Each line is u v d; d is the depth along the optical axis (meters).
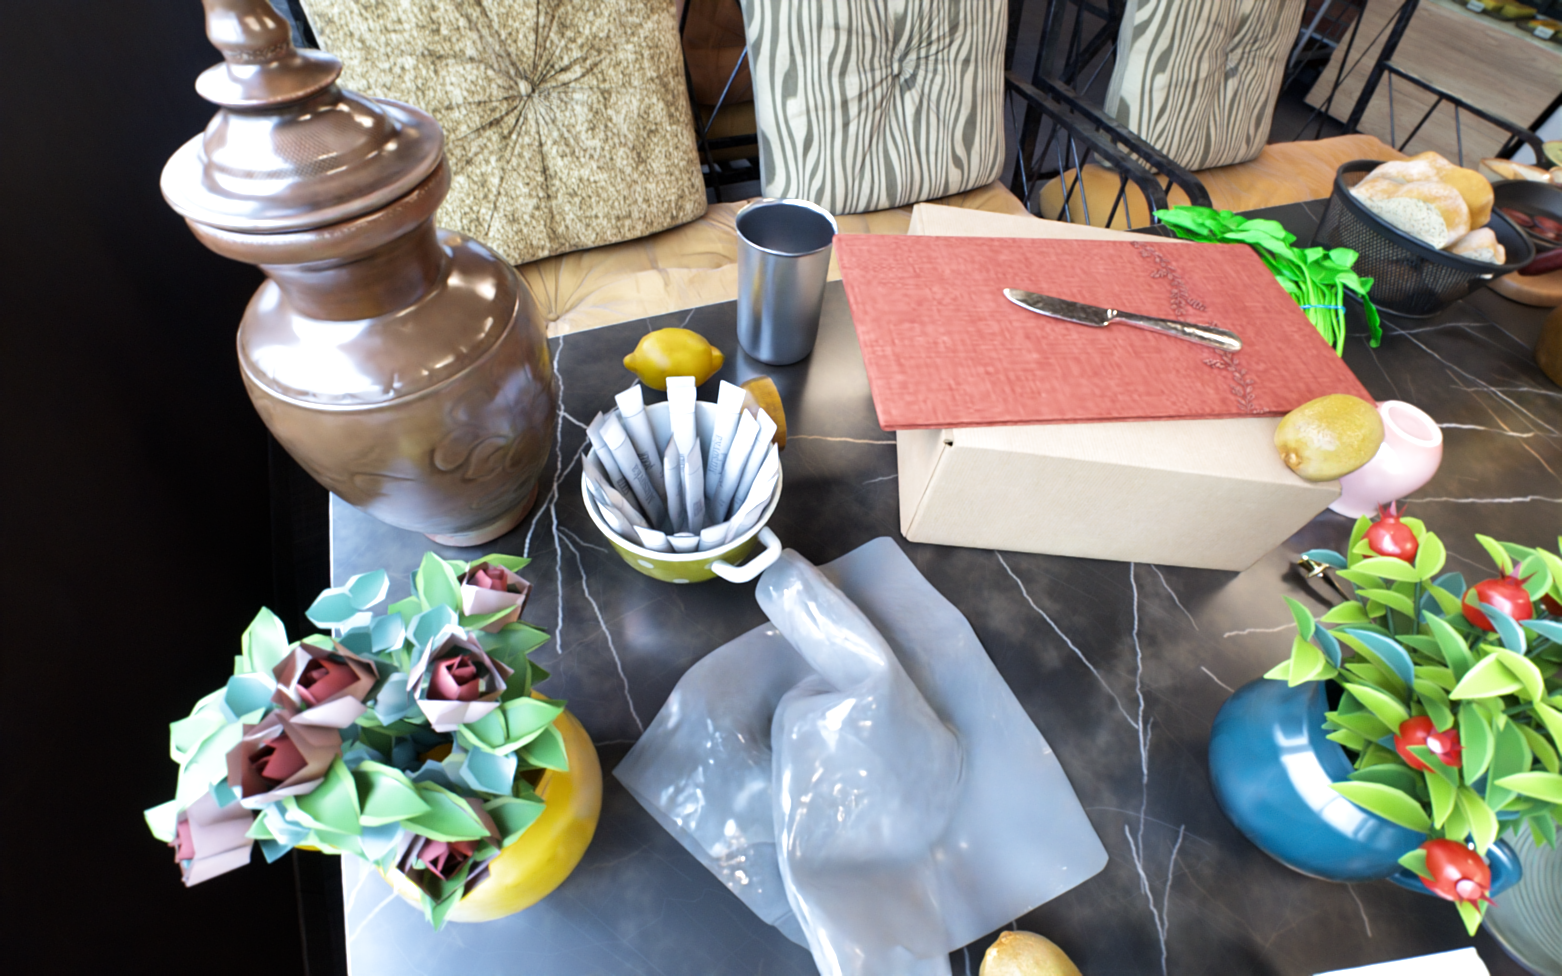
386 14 0.746
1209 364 0.409
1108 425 0.381
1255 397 0.397
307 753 0.156
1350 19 3.106
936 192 1.166
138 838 0.606
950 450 0.367
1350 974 0.236
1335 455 0.343
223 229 0.217
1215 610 0.436
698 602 0.408
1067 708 0.386
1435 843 0.210
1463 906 0.201
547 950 0.293
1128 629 0.421
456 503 0.337
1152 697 0.394
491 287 0.310
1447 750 0.207
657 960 0.295
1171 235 0.733
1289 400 0.398
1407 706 0.242
